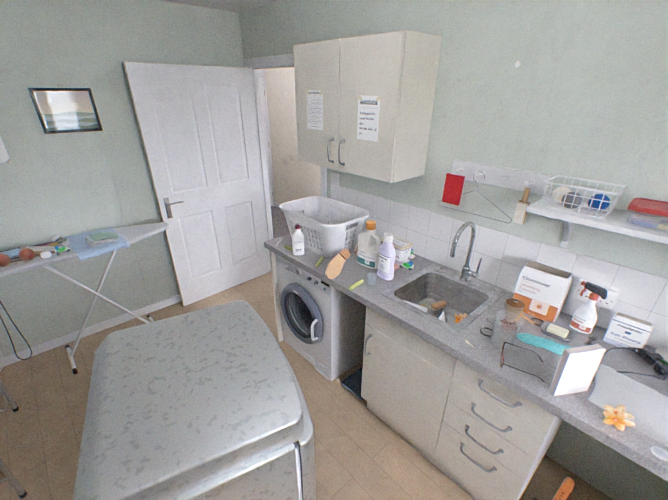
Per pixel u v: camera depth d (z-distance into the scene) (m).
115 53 2.304
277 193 5.739
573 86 1.313
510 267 1.715
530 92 1.424
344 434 2.011
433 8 1.608
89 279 2.674
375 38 1.550
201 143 2.776
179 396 1.057
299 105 2.082
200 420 0.981
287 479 1.055
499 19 1.425
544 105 1.402
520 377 1.231
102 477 0.836
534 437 1.263
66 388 2.307
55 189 2.340
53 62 2.118
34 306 2.492
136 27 2.331
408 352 1.632
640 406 1.120
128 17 2.285
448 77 1.656
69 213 2.440
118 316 2.912
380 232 2.312
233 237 3.292
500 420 1.354
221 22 2.672
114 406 1.023
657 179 1.219
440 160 1.824
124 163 2.561
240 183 3.146
